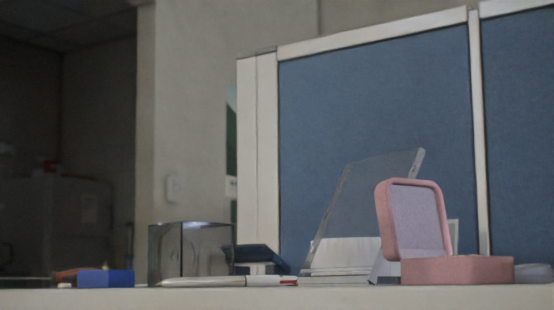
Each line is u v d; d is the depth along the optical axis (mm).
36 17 5720
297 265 1461
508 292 500
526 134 1243
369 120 1408
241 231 1542
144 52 3868
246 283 777
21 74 6226
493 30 1294
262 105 1547
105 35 6147
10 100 6119
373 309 553
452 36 1334
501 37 1285
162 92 3839
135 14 5680
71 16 5708
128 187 5954
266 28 4623
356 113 1425
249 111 1564
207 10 4185
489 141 1276
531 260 1217
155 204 3728
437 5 4652
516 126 1254
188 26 4045
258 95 1555
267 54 1554
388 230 618
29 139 6232
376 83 1408
